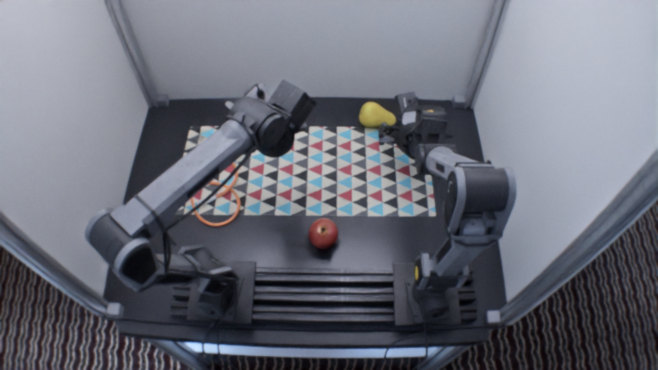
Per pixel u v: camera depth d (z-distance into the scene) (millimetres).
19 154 671
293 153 1183
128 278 577
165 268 635
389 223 1082
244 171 1156
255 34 1084
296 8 1017
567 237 709
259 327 957
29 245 665
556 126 754
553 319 1804
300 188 1130
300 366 1734
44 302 1837
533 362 1712
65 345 1741
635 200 474
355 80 1220
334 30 1073
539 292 753
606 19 557
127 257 551
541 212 819
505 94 1006
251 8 1016
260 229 1075
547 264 782
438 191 1125
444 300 871
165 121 1242
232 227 1078
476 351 1750
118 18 984
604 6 557
